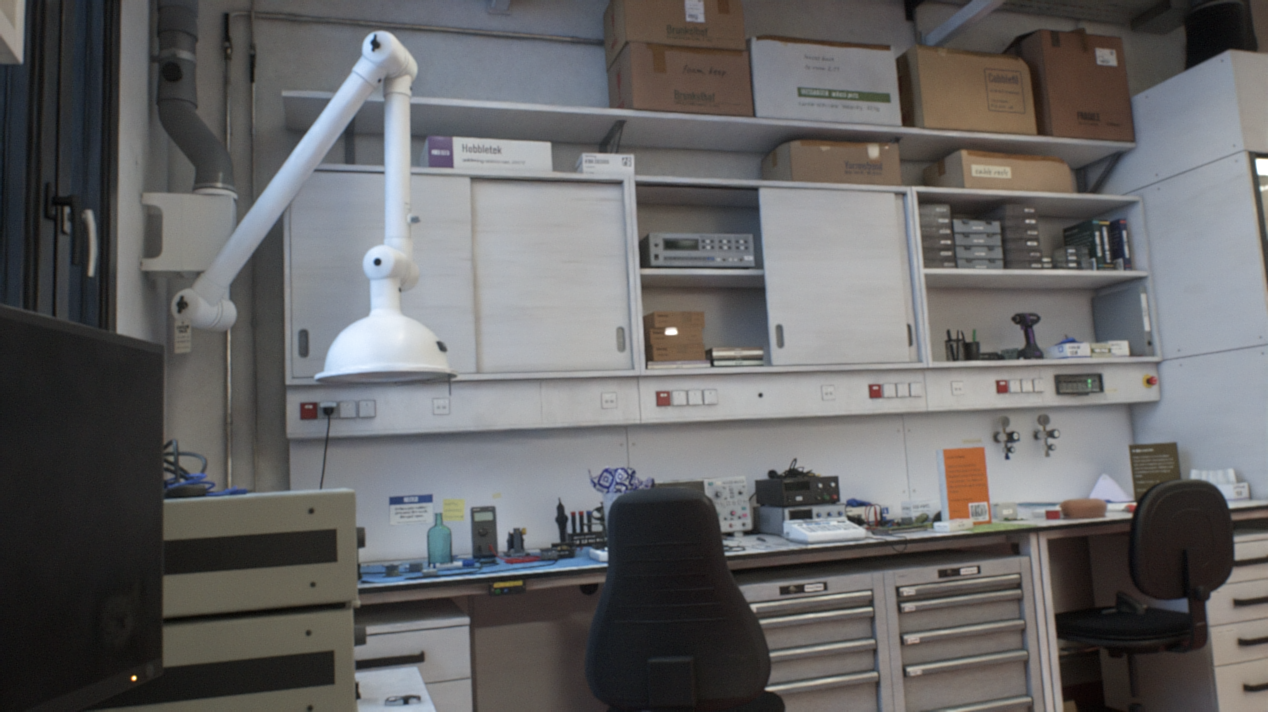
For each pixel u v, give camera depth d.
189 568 1.066
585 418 3.379
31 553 0.710
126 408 0.854
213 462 3.272
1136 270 4.260
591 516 3.451
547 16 3.858
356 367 2.556
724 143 3.916
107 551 0.811
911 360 3.806
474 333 3.276
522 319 3.353
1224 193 3.845
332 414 3.124
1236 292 3.803
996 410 4.115
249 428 3.321
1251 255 3.735
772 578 3.018
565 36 3.839
